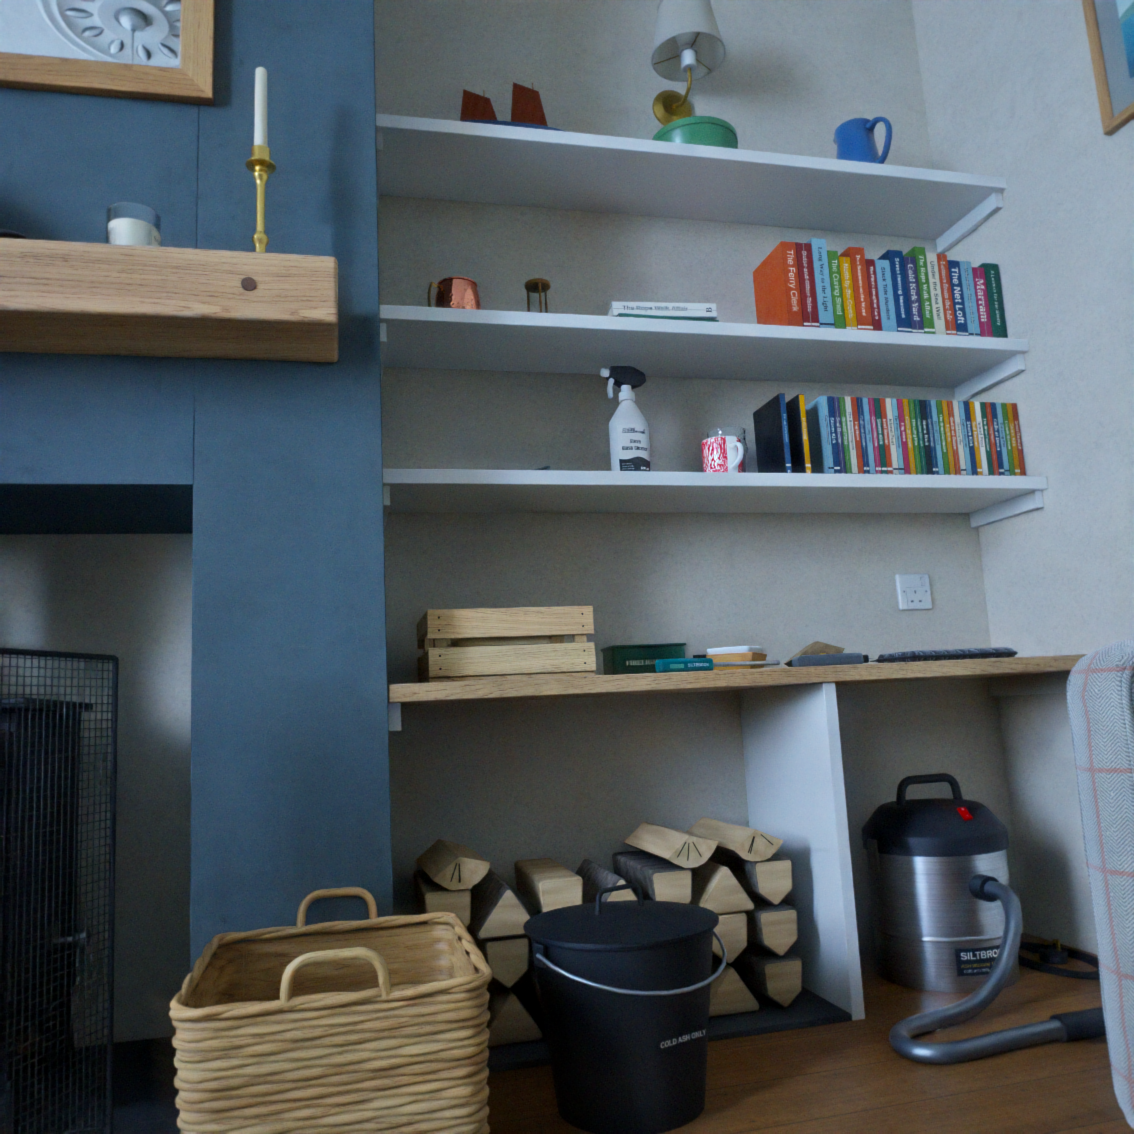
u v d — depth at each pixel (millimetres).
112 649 1792
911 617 2206
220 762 1434
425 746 1900
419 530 1967
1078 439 1968
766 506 2090
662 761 2010
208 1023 1004
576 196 2111
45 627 1771
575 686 1588
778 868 1708
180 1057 1001
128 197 1538
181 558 1848
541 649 1671
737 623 2101
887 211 2243
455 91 2148
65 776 1553
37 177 1509
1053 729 2050
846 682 1855
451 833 1885
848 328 2069
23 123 1517
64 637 1776
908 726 2159
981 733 2201
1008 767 2191
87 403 1471
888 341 2017
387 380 2002
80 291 1332
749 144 2311
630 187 2086
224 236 1565
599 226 2178
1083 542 1959
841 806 1682
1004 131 2168
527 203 2130
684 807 2005
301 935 1422
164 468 1483
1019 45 2112
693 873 1775
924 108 2458
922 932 1780
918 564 2233
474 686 1548
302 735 1469
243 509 1502
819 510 2165
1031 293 2094
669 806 1998
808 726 1767
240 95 1610
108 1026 1206
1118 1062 830
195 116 1586
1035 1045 1460
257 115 1515
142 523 1748
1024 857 2142
